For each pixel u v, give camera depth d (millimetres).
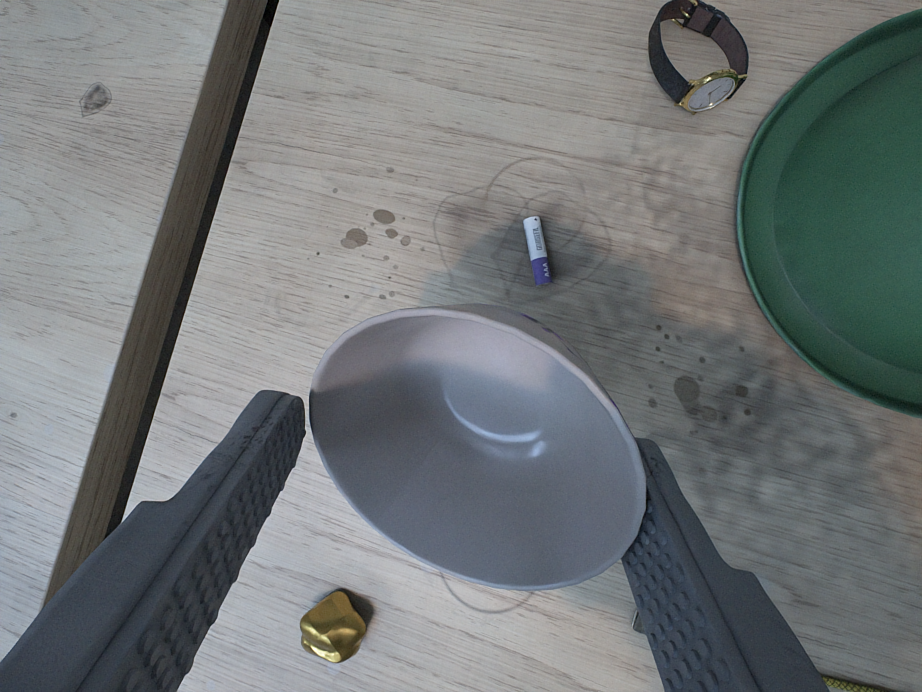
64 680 54
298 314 273
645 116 254
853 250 205
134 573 67
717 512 234
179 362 281
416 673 248
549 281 244
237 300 279
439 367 150
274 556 264
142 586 65
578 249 254
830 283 218
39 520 286
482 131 266
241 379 275
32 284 299
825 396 231
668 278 246
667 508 96
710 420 238
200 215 323
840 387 223
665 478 104
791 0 248
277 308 275
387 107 275
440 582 250
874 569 223
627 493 101
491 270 259
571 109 260
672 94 239
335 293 271
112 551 70
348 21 283
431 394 156
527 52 266
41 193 304
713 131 249
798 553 228
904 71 205
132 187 295
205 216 401
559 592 241
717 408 238
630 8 260
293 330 273
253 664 260
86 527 299
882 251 196
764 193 239
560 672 238
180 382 280
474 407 154
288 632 259
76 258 296
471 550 138
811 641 224
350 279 270
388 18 280
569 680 237
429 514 146
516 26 268
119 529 73
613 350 247
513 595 244
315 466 264
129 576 66
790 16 248
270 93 287
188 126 293
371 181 273
